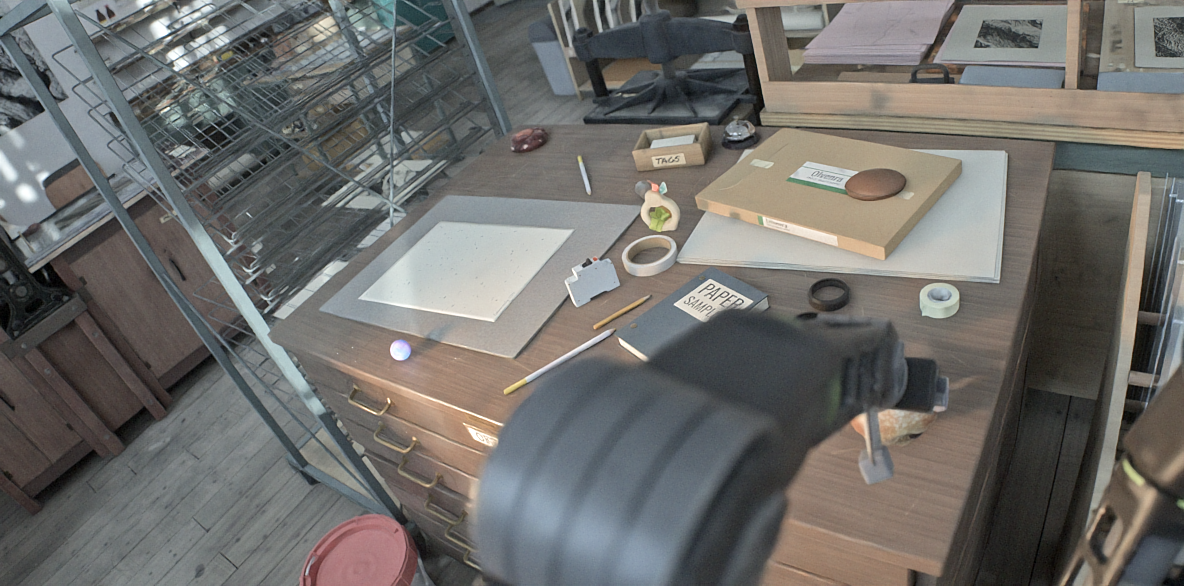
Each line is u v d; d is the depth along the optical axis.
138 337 2.968
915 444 0.802
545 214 1.500
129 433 3.033
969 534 0.984
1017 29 1.566
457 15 1.861
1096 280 1.392
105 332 2.843
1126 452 0.432
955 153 1.240
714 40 1.819
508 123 2.058
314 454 2.325
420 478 1.546
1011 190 1.119
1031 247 0.997
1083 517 0.865
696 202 1.375
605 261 1.215
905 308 0.983
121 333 2.906
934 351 0.904
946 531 0.702
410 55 3.943
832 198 1.192
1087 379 1.552
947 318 0.942
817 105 1.514
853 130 1.427
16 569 2.471
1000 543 1.534
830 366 0.305
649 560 0.197
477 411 1.080
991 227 1.049
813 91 1.498
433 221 1.636
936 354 0.899
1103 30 1.460
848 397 0.391
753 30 1.493
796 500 0.795
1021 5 1.681
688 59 4.171
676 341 0.303
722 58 4.097
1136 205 0.898
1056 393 1.803
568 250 1.359
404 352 1.224
